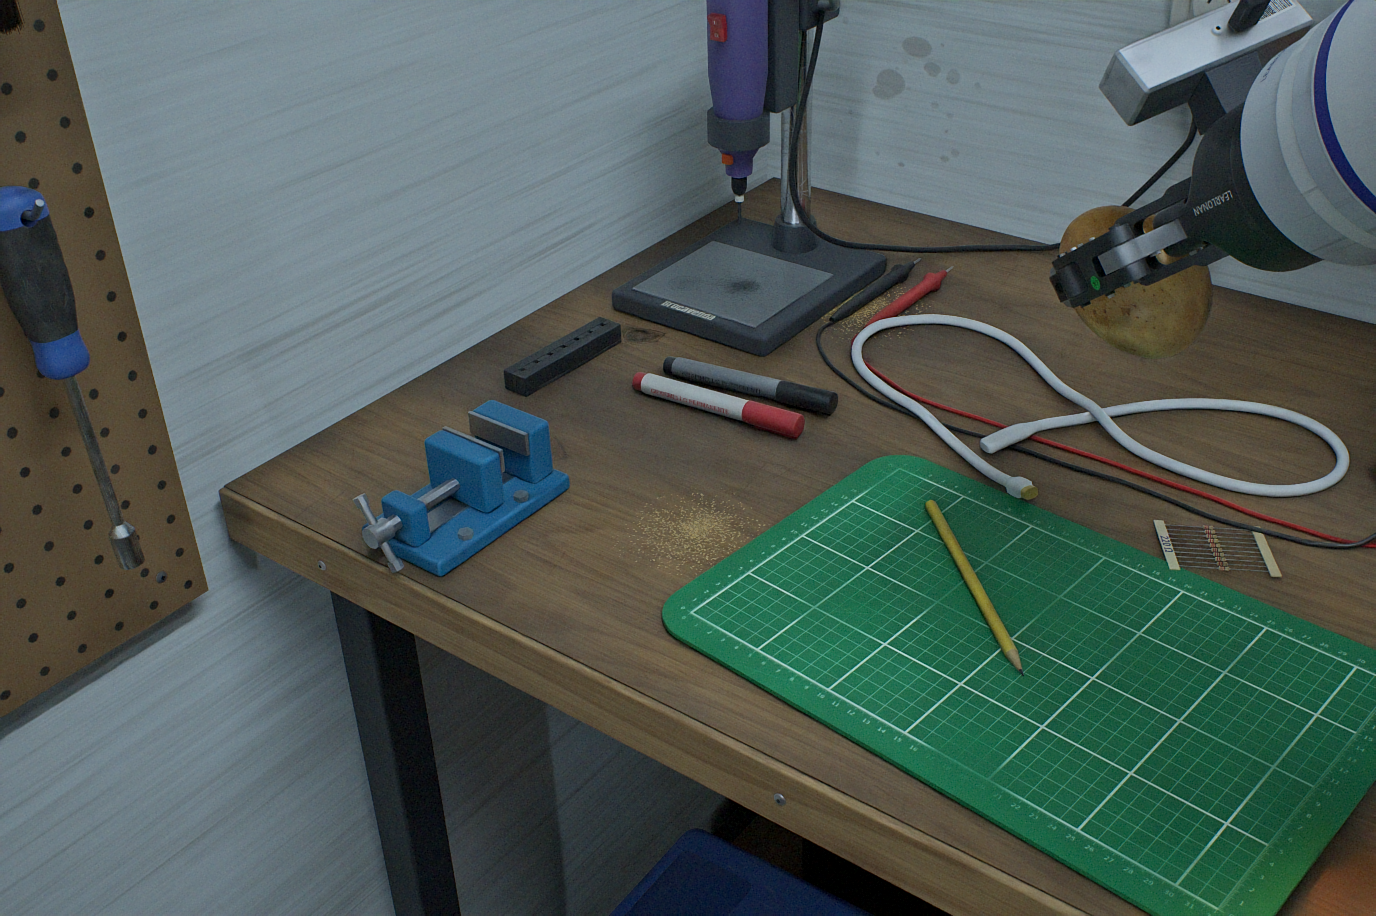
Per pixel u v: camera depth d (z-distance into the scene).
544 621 0.842
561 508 0.939
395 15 0.982
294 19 0.917
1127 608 0.829
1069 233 0.742
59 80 0.783
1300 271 1.137
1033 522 0.903
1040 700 0.767
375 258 1.035
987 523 0.904
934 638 0.812
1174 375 1.060
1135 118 0.623
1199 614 0.823
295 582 1.069
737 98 1.077
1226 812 0.697
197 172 0.894
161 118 0.863
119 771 0.990
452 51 1.033
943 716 0.759
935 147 1.286
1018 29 1.189
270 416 1.001
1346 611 0.828
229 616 1.027
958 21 1.218
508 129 1.104
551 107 1.135
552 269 1.196
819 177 1.377
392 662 1.077
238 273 0.943
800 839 1.649
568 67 1.137
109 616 0.917
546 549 0.902
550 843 1.470
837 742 0.751
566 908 1.536
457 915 1.248
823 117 1.343
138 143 0.856
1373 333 1.105
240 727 1.069
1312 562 0.867
